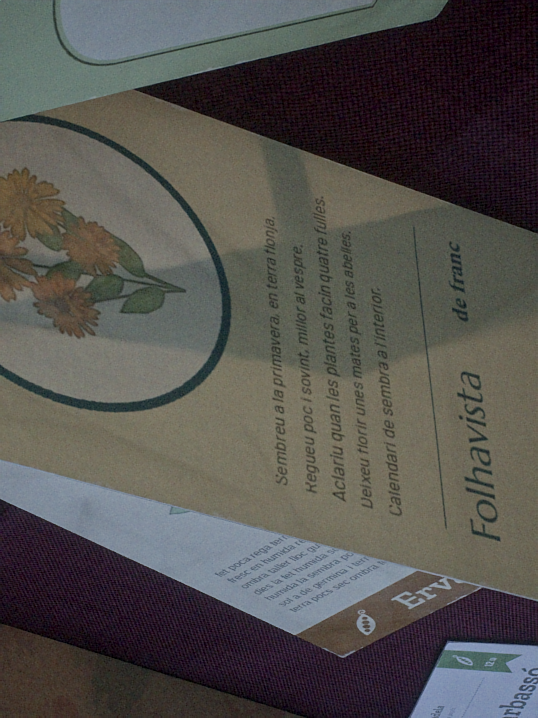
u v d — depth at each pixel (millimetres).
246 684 615
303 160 404
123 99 386
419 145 406
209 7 317
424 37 380
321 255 391
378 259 400
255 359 365
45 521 528
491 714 635
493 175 415
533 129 403
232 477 345
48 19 292
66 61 306
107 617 575
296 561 538
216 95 392
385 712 636
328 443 362
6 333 337
